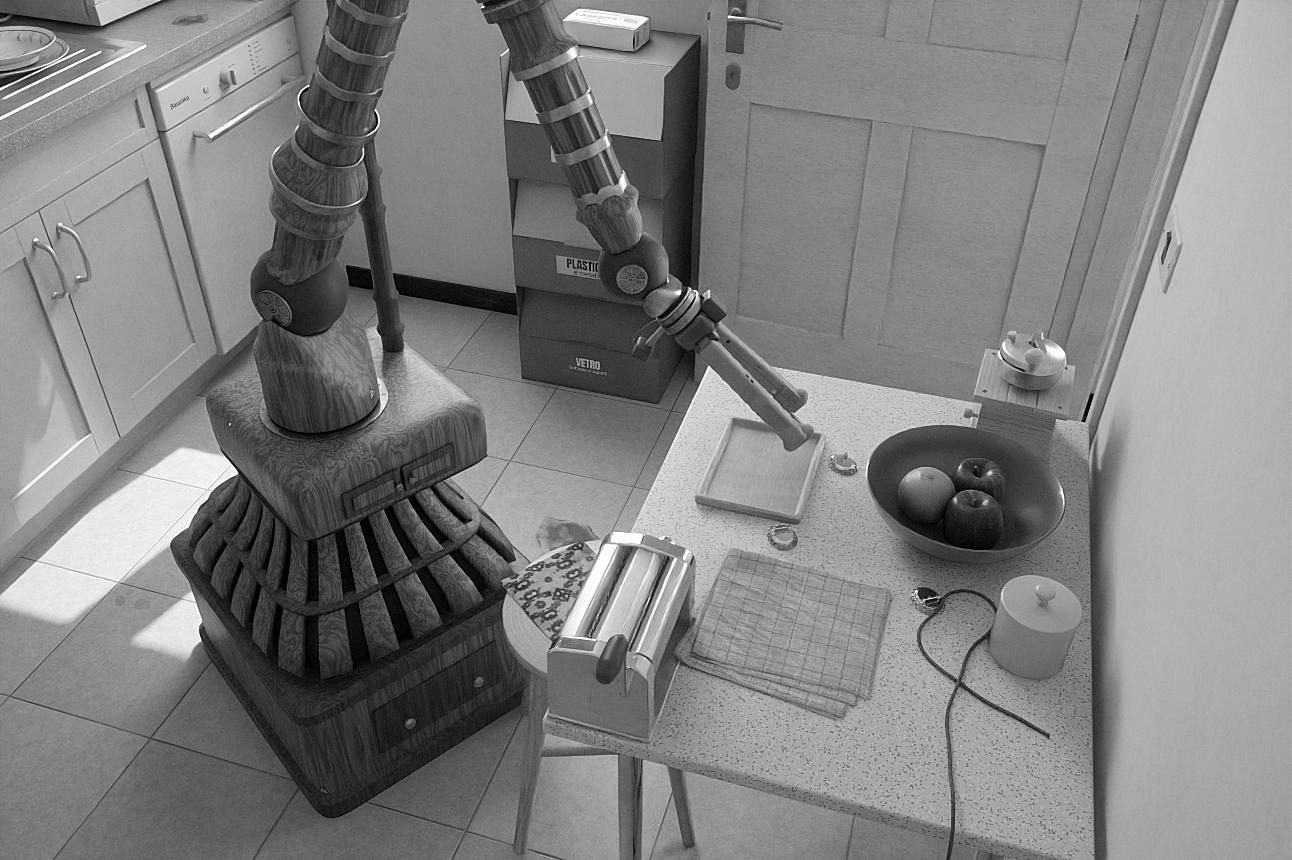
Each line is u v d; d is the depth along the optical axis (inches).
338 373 69.22
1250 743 31.28
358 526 73.49
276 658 74.70
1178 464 45.71
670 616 48.41
